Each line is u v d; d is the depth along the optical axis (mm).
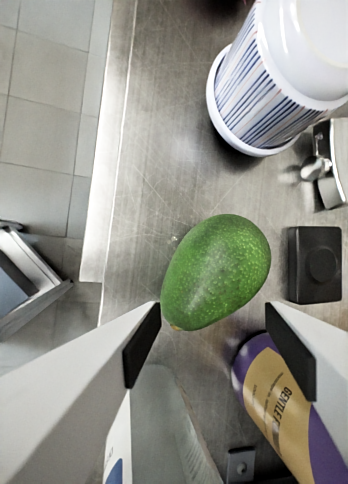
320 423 119
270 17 114
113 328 57
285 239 218
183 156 190
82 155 1000
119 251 176
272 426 144
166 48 186
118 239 176
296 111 131
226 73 150
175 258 149
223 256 128
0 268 704
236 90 145
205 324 142
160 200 185
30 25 944
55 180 972
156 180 184
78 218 997
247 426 207
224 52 169
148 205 182
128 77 178
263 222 211
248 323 207
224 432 201
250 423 208
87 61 1005
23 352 941
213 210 197
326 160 203
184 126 190
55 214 972
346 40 120
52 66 967
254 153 178
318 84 119
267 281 212
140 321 63
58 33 972
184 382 191
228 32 201
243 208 205
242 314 205
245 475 202
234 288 128
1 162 919
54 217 971
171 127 187
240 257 128
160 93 184
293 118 138
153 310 72
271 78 122
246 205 206
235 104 152
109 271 174
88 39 1005
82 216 1001
